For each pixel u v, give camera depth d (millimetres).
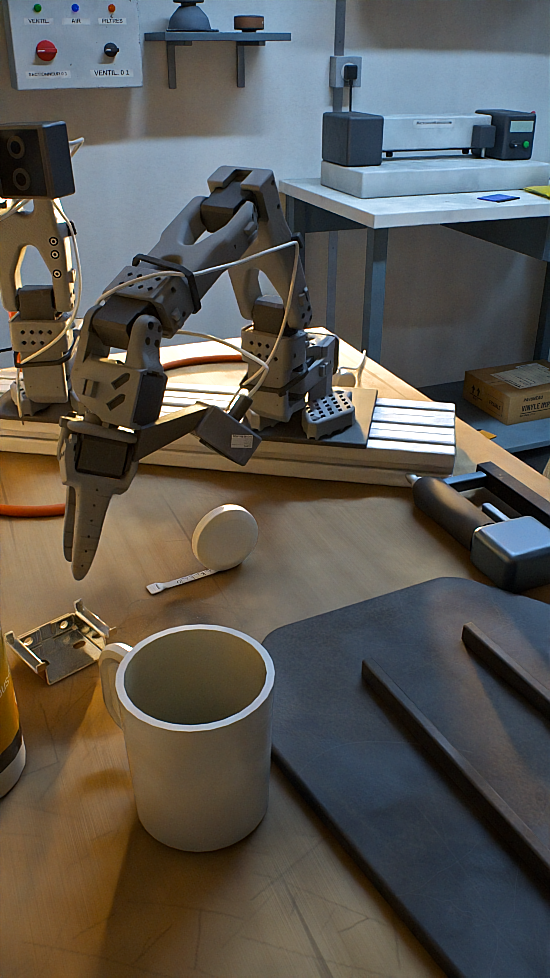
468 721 500
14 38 1956
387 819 436
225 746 394
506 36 2572
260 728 408
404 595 614
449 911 388
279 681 531
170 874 419
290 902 406
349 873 420
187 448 815
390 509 749
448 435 793
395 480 783
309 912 401
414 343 2951
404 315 2883
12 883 413
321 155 2513
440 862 413
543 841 423
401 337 2918
